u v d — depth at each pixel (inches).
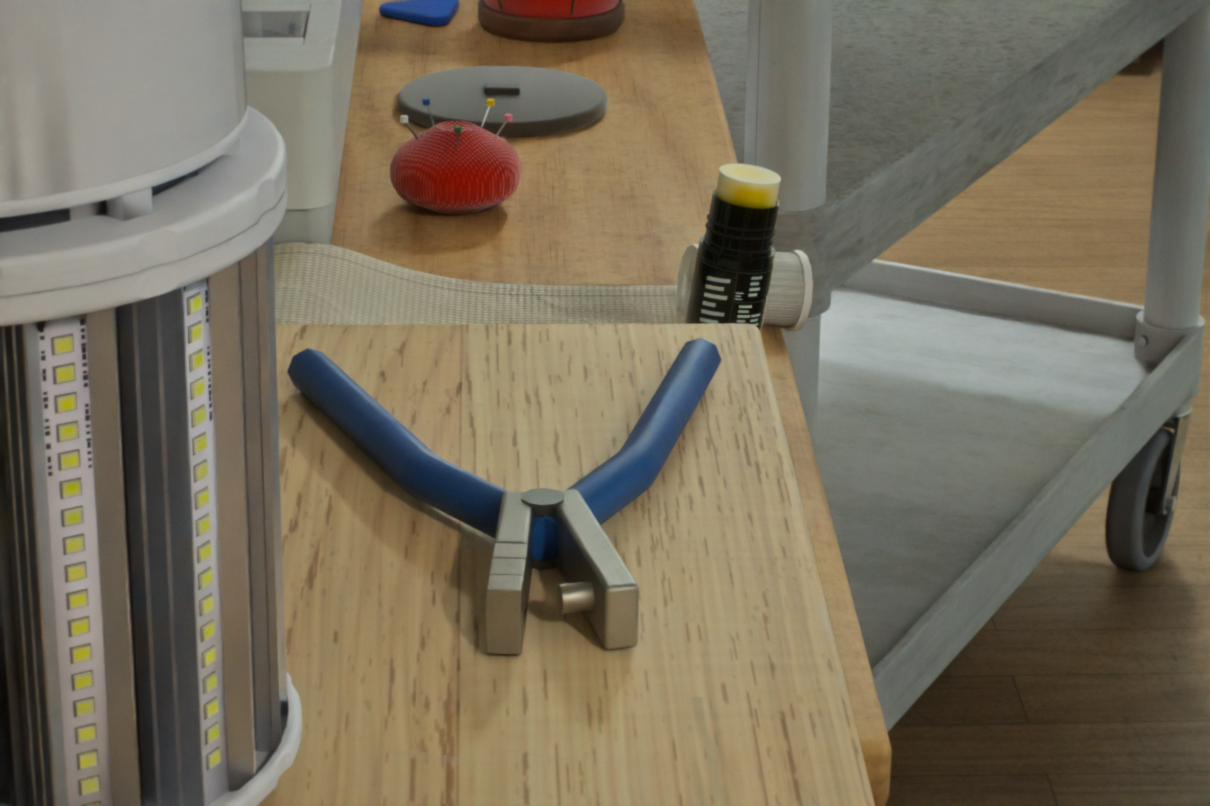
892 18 90.78
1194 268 102.78
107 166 16.33
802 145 69.49
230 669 18.12
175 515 17.36
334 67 45.66
